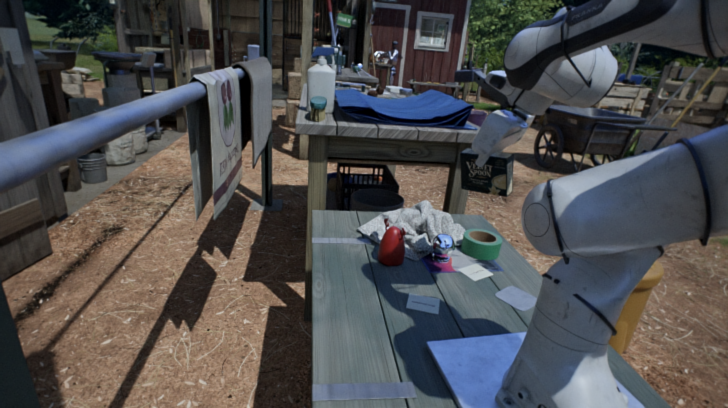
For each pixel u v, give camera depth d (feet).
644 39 1.567
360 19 24.521
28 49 6.830
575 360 1.882
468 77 2.678
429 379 2.305
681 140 1.394
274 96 28.684
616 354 2.622
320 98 4.877
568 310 1.834
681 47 1.527
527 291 3.272
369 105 4.903
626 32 1.580
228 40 30.508
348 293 3.060
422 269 3.484
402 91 8.207
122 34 22.196
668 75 15.840
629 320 5.232
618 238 1.516
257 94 6.039
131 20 23.886
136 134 12.433
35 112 7.065
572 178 1.627
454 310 2.955
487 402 2.128
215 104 3.628
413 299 3.042
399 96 7.913
